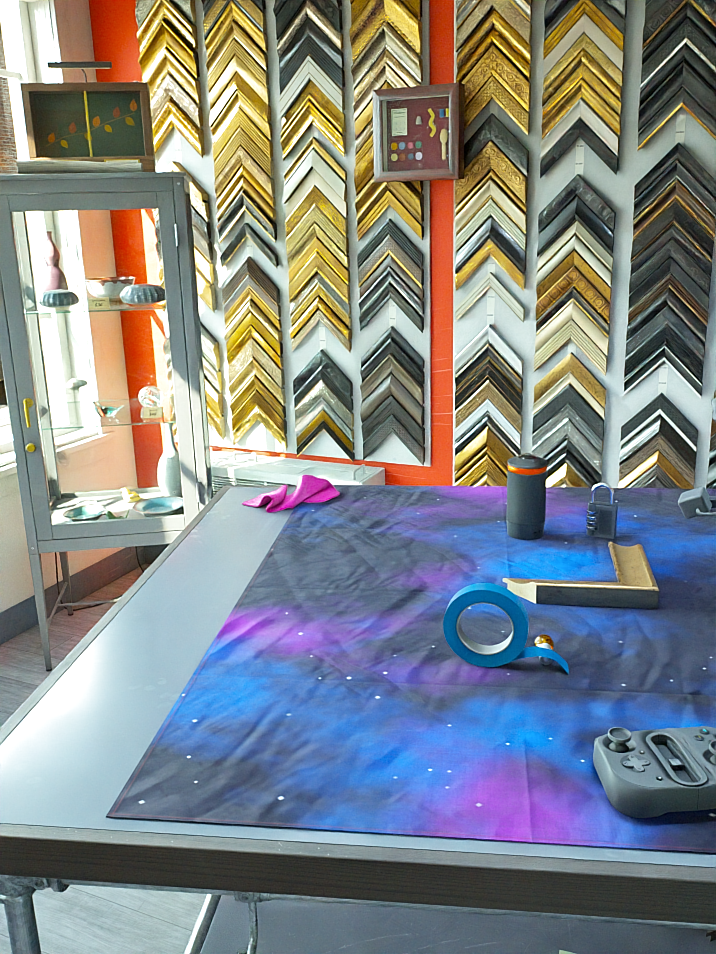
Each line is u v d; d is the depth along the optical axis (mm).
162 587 1287
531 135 2602
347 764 858
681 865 718
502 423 2854
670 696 962
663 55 2387
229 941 1420
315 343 3080
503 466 2890
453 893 732
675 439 2645
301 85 2828
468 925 1440
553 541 1420
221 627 1156
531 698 965
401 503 1625
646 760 796
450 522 1519
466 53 2593
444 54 2655
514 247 2694
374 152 2706
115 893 1885
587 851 736
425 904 739
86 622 3163
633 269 2567
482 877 724
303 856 740
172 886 766
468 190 2701
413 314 2881
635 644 1078
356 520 1541
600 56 2455
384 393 2988
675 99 2405
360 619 1164
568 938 1409
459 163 2615
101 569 3441
